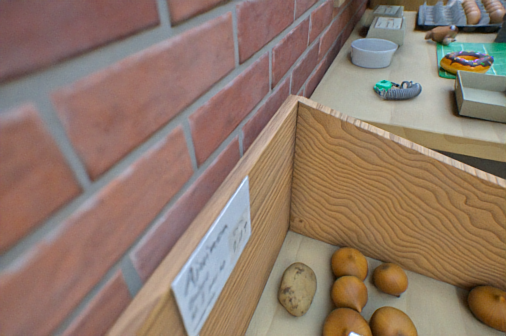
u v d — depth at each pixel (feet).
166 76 0.805
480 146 1.802
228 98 1.166
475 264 1.812
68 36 0.543
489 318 1.737
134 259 0.866
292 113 1.634
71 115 0.582
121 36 0.648
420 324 1.794
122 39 0.660
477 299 1.781
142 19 0.689
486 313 1.742
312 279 1.881
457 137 1.825
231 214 1.088
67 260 0.648
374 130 1.615
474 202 1.595
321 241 2.269
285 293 1.806
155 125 0.808
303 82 2.218
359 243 2.111
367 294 1.795
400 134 1.957
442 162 1.543
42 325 0.633
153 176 0.849
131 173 0.767
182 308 0.895
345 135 1.681
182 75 0.867
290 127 1.665
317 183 1.961
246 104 1.341
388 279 1.834
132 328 0.742
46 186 0.567
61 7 0.523
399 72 2.595
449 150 1.887
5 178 0.501
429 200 1.696
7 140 0.491
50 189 0.576
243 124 1.380
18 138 0.504
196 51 0.905
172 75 0.827
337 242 2.198
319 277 2.041
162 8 0.750
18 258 0.563
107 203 0.715
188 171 1.013
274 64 1.547
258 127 1.557
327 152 1.793
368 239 2.054
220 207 1.047
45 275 0.609
